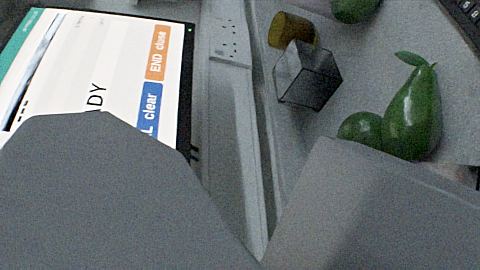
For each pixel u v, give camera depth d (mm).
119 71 404
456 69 343
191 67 447
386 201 62
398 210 60
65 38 414
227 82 622
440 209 54
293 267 85
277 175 600
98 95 370
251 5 910
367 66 506
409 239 58
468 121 319
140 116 370
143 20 485
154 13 729
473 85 318
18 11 558
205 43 663
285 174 581
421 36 403
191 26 508
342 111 549
